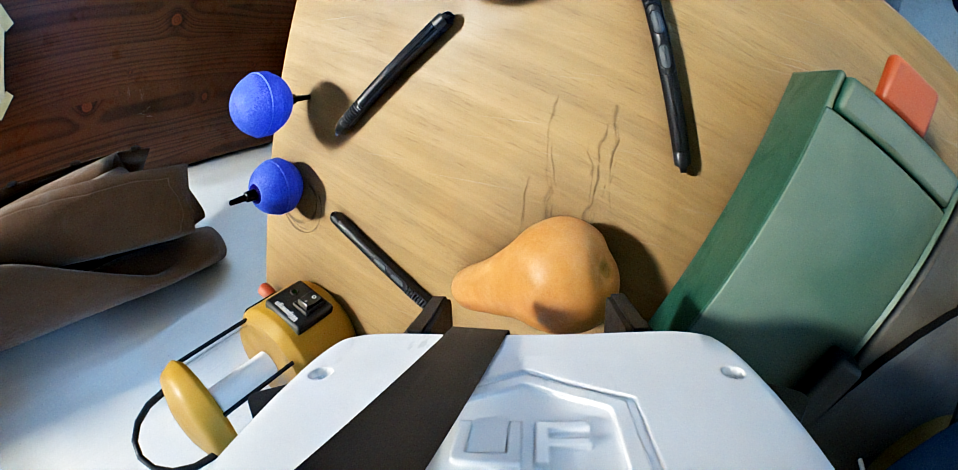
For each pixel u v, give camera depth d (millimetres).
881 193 94
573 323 189
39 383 232
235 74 706
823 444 127
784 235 120
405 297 322
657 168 204
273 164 297
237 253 574
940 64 95
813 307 120
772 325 131
